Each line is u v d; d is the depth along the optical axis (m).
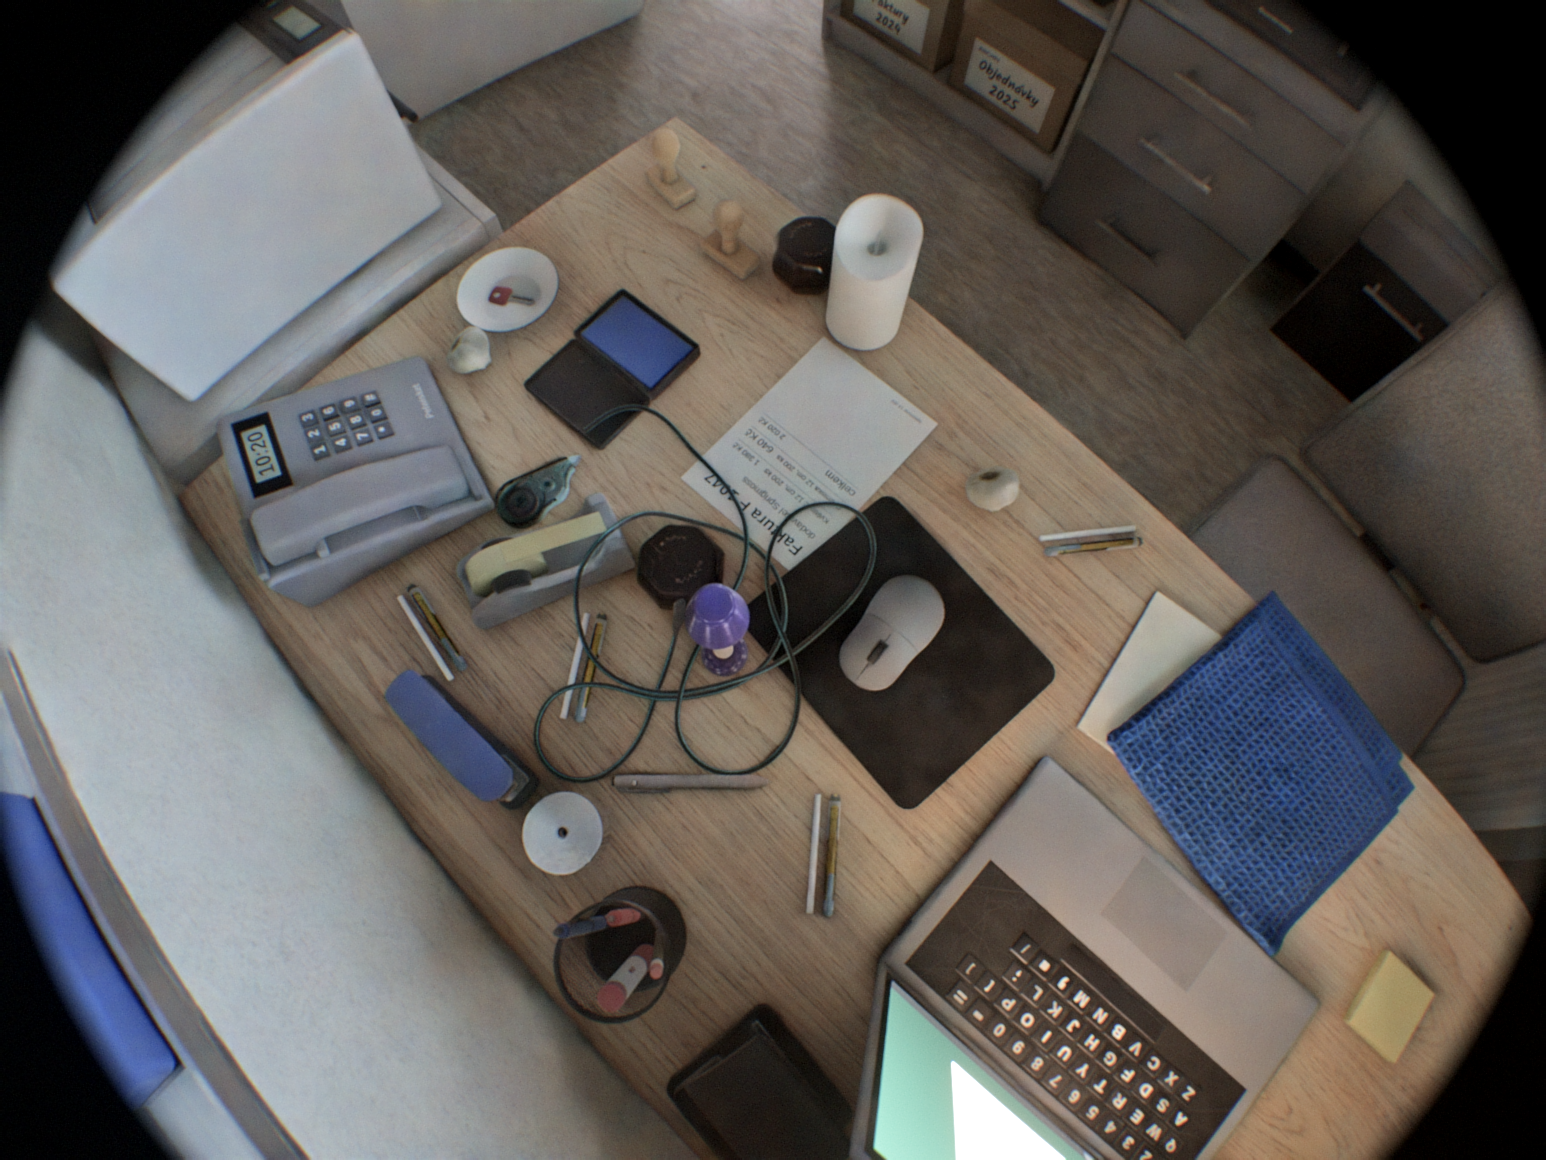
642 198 0.752
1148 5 1.065
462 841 0.580
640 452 0.672
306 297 0.702
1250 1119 0.528
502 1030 0.459
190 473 0.694
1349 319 1.401
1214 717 0.600
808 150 1.695
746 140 1.702
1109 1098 0.520
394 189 0.687
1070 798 0.581
